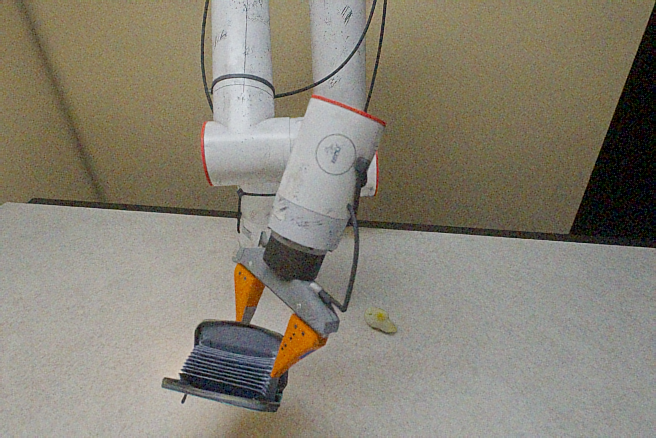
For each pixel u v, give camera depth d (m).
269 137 0.479
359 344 0.652
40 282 0.796
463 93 1.098
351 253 0.838
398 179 1.271
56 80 1.257
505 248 0.835
